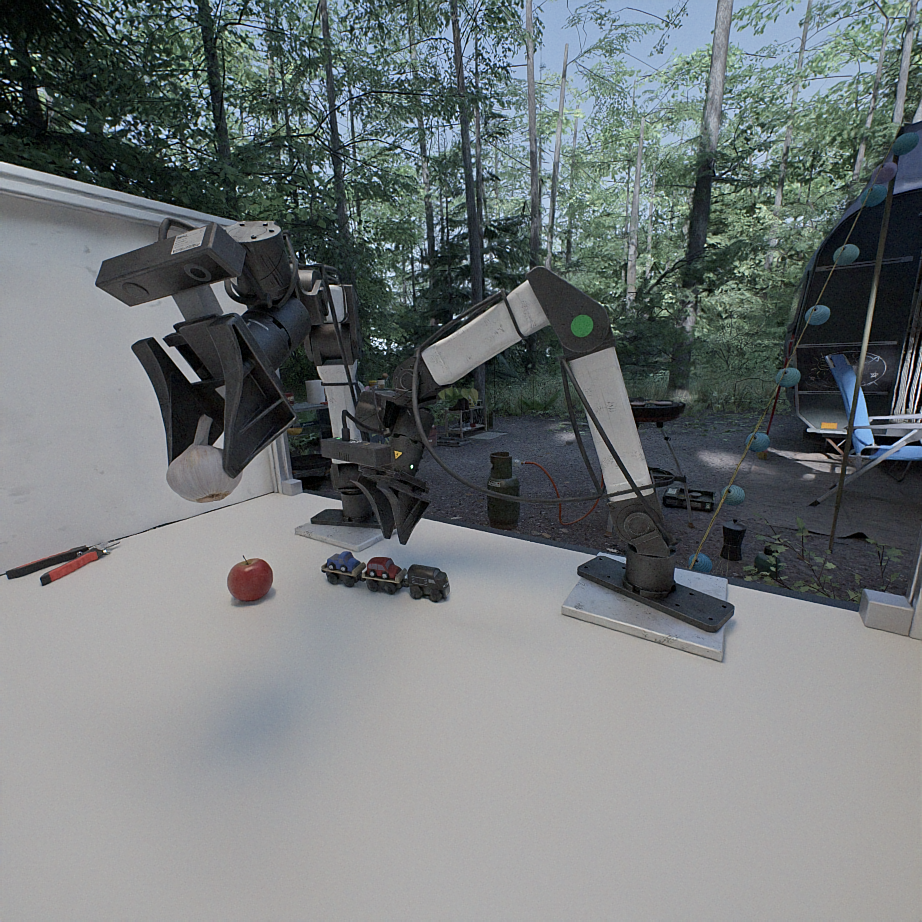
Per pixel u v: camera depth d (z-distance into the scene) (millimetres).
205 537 893
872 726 394
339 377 757
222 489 346
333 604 627
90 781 369
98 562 794
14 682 491
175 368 374
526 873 291
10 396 750
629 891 280
